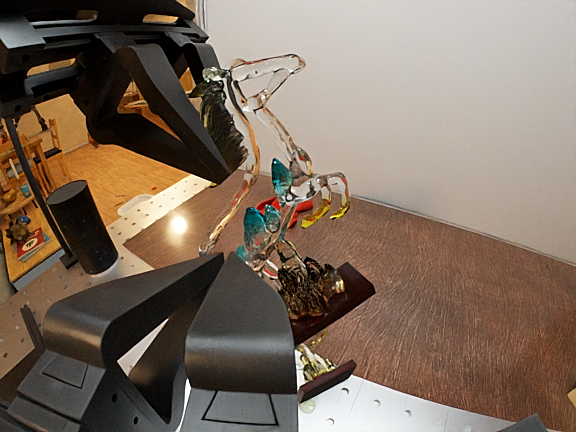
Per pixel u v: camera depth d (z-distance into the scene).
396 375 0.320
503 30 0.340
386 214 0.674
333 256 0.544
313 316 0.182
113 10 0.085
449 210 0.627
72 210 0.386
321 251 0.557
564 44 0.275
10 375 0.227
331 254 0.549
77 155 3.676
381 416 0.272
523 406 0.229
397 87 0.541
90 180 2.707
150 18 2.923
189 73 2.998
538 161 0.431
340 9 0.495
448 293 0.442
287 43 0.608
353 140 0.674
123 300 0.051
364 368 0.336
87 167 3.106
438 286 0.459
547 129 0.385
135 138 0.105
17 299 0.383
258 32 0.624
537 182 0.453
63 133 3.684
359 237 0.595
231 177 0.862
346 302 0.180
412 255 0.538
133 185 2.519
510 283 0.441
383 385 0.310
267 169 0.877
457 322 0.384
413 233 0.604
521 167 0.464
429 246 0.561
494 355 0.315
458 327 0.375
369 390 0.307
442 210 0.639
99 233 0.457
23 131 2.942
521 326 0.348
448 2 0.370
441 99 0.501
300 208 0.672
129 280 0.064
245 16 0.610
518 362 0.292
